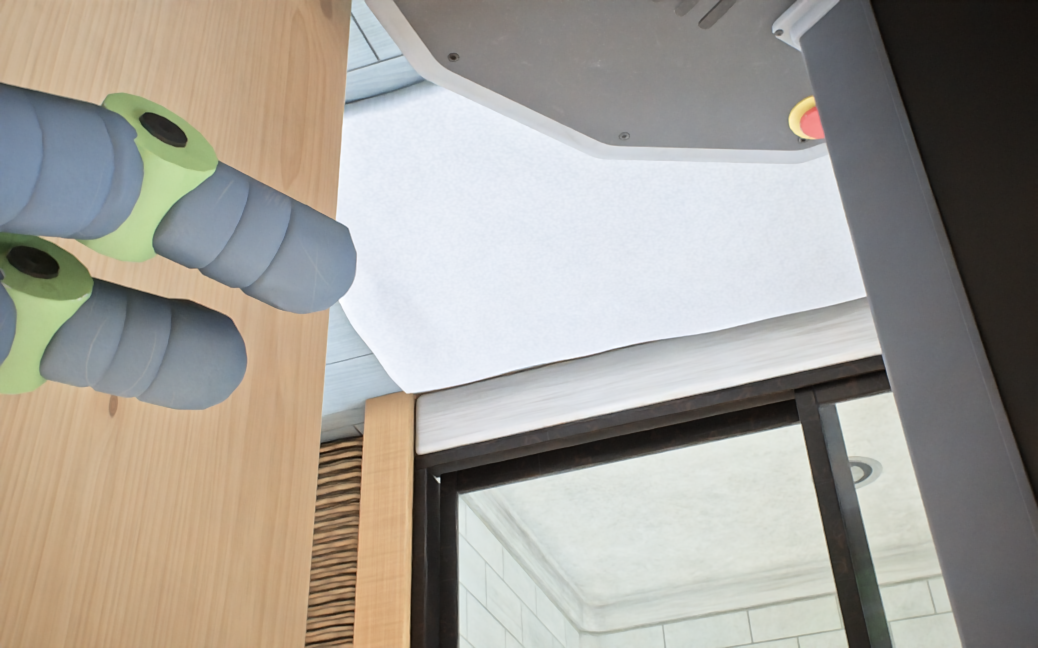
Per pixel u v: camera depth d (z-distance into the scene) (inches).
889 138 29.16
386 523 61.96
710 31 34.16
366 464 64.55
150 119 5.62
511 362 63.36
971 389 24.74
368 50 47.36
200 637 19.90
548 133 37.31
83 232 5.42
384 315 59.72
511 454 64.79
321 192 29.17
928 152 27.90
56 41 20.09
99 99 20.89
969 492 23.97
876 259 28.20
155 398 5.99
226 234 5.76
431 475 64.69
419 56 34.53
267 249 5.86
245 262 5.85
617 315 60.70
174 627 19.29
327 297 6.11
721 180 53.37
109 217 5.37
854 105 30.63
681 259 57.66
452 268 57.55
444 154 51.40
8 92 4.96
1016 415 23.62
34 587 16.48
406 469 63.47
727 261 57.91
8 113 4.86
